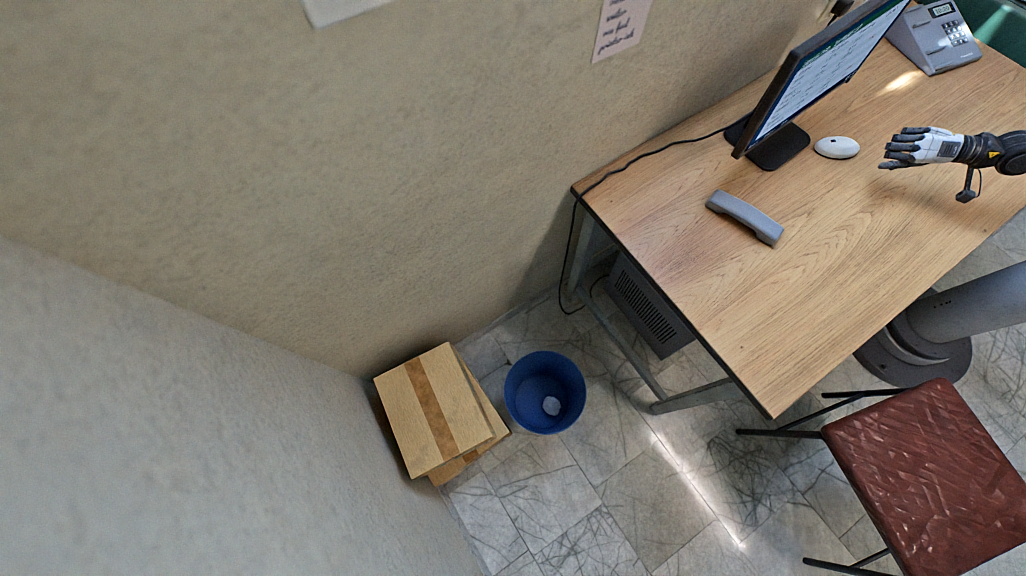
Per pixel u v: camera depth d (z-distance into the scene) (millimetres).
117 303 479
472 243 962
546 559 1321
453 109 593
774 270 895
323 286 759
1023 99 1068
